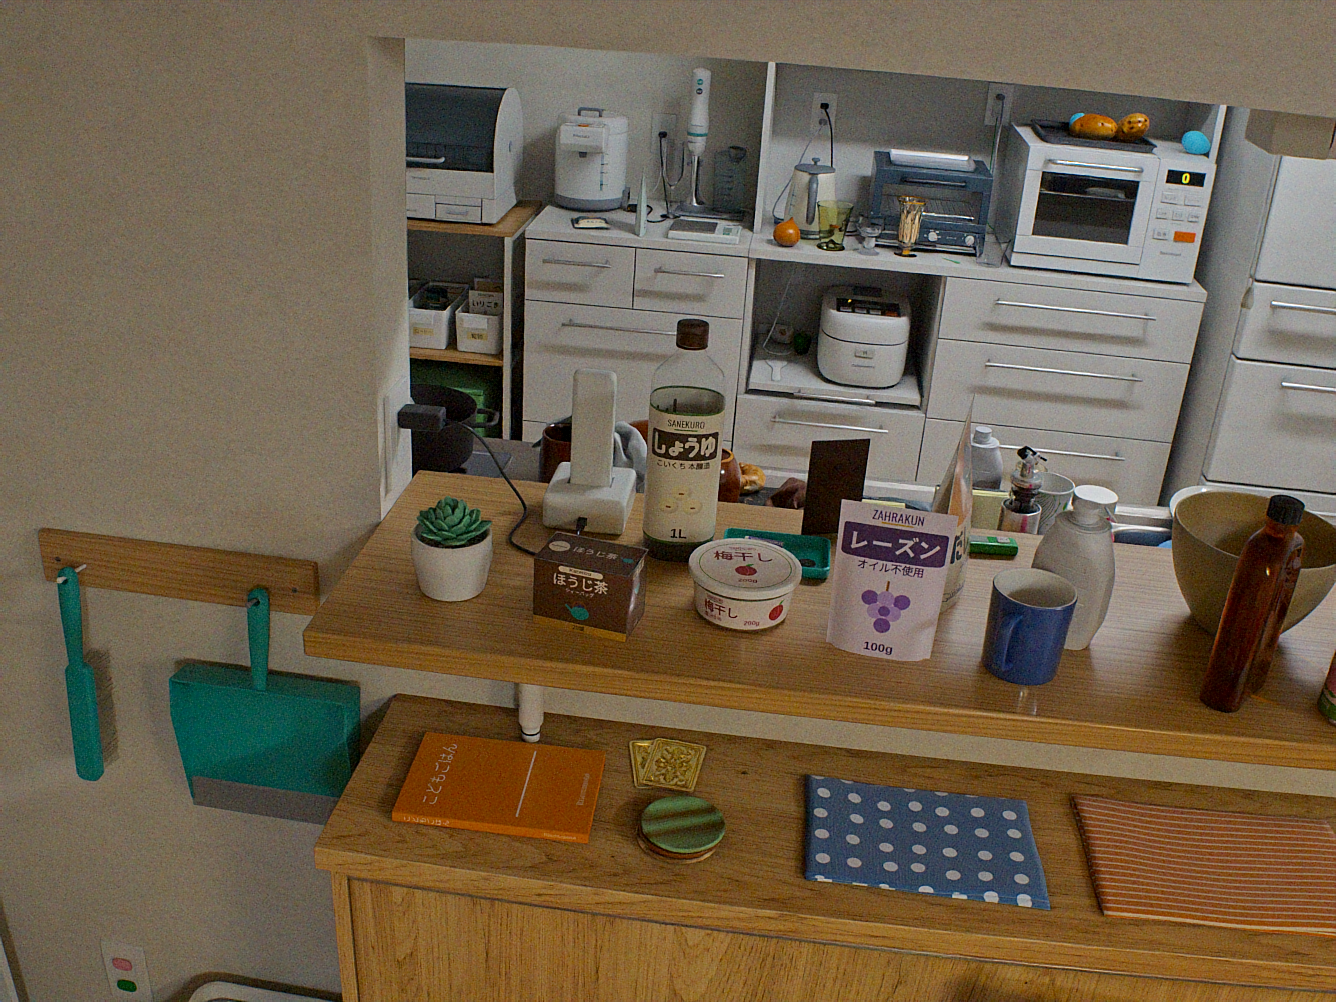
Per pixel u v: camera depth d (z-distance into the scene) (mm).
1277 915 1268
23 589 1583
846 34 1187
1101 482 3529
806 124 3681
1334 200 2925
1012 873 1317
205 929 1796
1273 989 1279
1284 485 3235
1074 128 3338
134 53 1278
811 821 1381
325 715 1556
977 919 1263
